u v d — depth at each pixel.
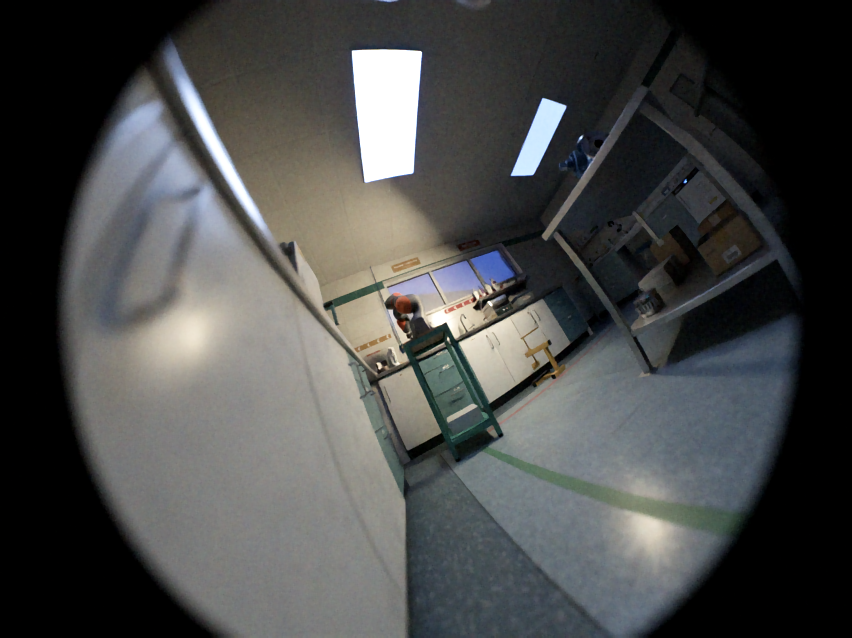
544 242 4.227
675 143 0.650
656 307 0.691
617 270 2.782
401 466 1.103
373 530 0.319
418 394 2.012
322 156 1.580
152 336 0.087
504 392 2.115
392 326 2.962
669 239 0.948
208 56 0.504
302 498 0.191
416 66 1.217
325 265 2.790
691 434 0.285
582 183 0.716
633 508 0.260
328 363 0.590
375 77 1.187
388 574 0.254
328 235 2.400
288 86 0.966
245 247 0.279
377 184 2.141
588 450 0.567
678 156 0.814
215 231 0.198
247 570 0.073
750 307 0.348
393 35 0.955
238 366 0.188
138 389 0.065
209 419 0.120
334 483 0.289
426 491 0.964
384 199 2.366
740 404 0.206
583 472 0.484
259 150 1.228
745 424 0.167
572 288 3.758
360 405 0.799
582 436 0.672
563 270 3.937
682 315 0.849
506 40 1.169
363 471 0.459
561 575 0.227
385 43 0.991
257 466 0.151
